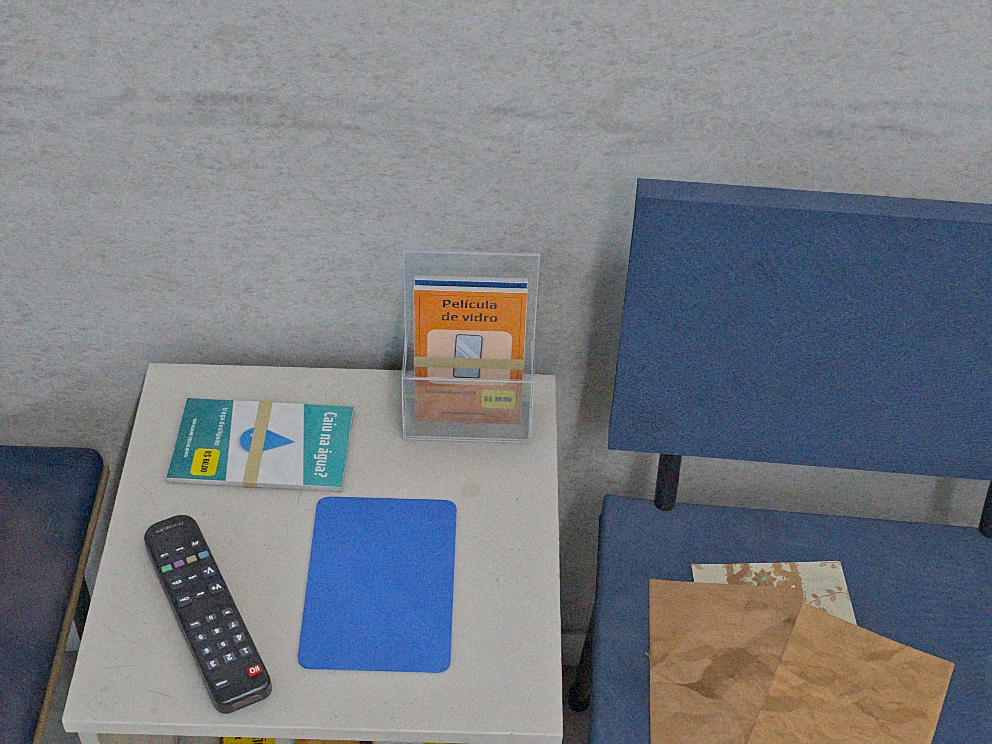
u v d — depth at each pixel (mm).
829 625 1380
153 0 1208
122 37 1234
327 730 1187
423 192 1347
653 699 1324
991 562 1441
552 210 1359
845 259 1231
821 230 1214
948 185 1330
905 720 1314
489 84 1261
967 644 1375
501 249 1395
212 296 1445
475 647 1242
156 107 1285
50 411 1569
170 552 1279
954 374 1297
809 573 1425
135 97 1277
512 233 1380
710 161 1316
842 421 1343
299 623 1254
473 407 1398
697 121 1285
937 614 1397
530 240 1386
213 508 1337
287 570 1292
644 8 1205
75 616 1690
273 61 1249
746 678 1338
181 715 1191
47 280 1434
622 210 1358
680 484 1637
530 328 1468
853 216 1202
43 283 1436
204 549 1282
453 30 1224
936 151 1304
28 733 1309
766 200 1210
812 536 1458
